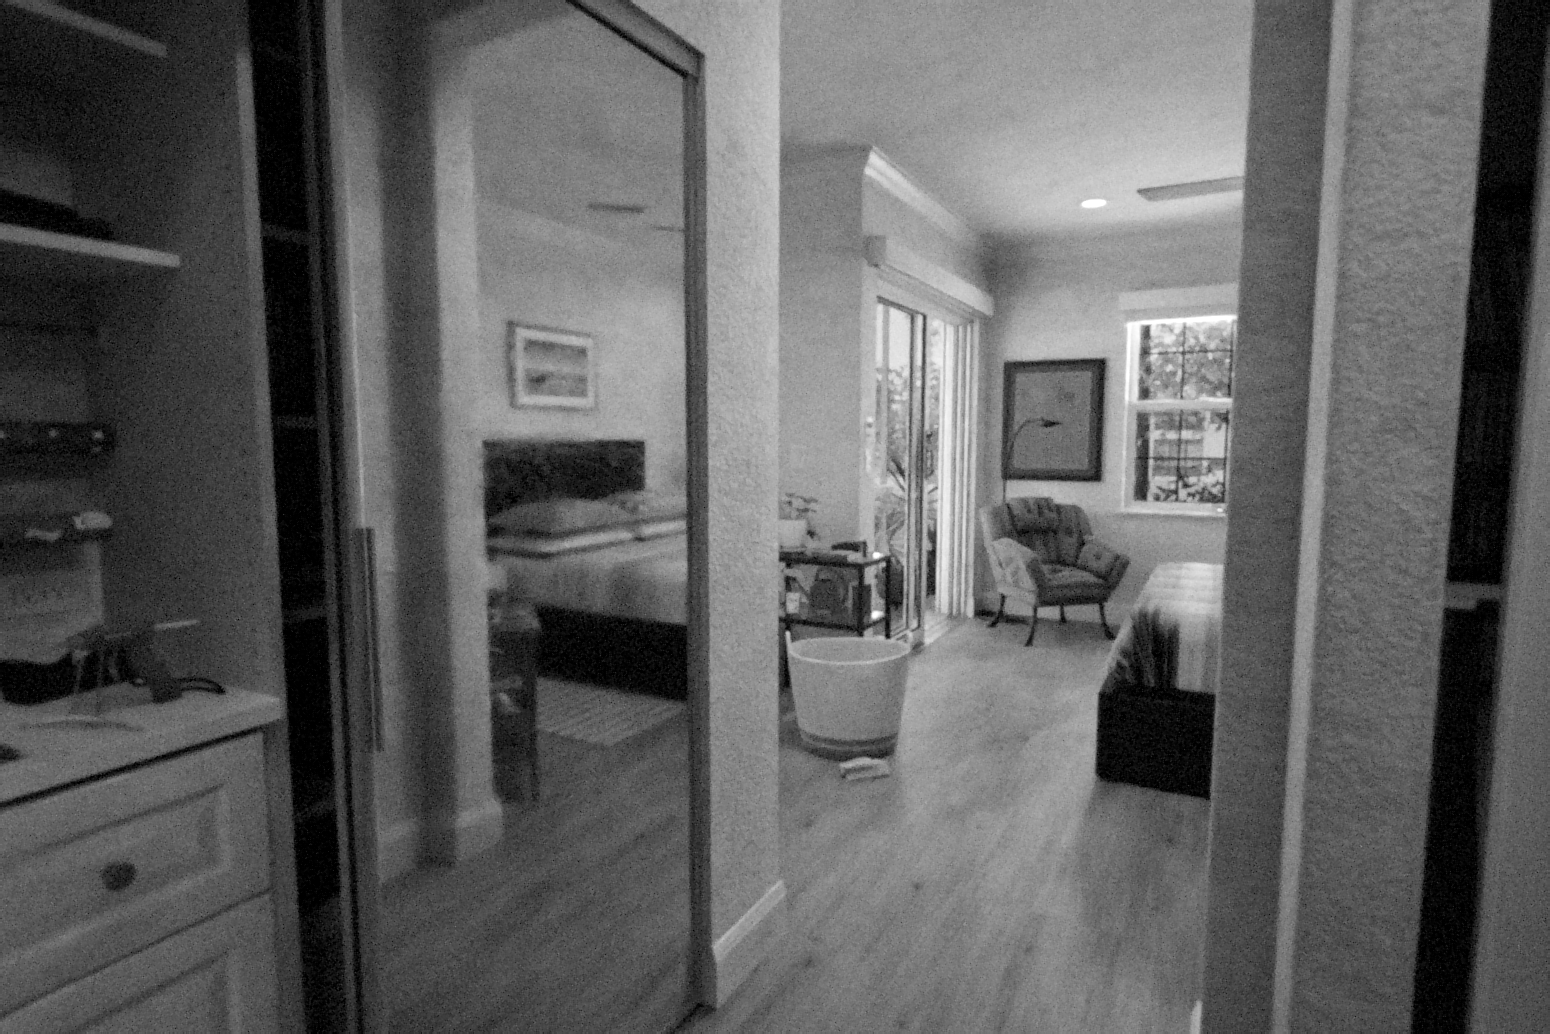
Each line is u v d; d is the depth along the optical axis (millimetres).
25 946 942
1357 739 1062
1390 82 992
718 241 1745
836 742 3260
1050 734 3576
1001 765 3238
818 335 4047
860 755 3266
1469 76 958
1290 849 1230
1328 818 1084
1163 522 5488
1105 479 5638
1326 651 1070
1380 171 1004
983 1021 1820
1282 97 1359
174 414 1253
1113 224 5139
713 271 1734
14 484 1302
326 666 1425
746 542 1904
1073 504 5622
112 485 1362
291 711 1485
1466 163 965
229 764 1122
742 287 1838
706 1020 1822
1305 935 1108
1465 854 1227
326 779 1438
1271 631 1429
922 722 3725
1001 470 5941
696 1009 1853
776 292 1973
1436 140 976
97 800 991
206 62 1141
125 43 1141
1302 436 1384
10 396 1293
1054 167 4053
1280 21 1352
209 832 1107
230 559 1212
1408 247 997
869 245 3969
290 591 1355
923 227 4645
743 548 1893
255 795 1154
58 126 1330
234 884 1135
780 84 3100
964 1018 1829
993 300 5681
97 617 1406
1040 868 2465
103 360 1342
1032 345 5795
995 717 3792
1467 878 1229
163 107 1200
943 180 4260
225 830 1124
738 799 1926
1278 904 1389
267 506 1170
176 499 1270
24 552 1317
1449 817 1232
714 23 1695
